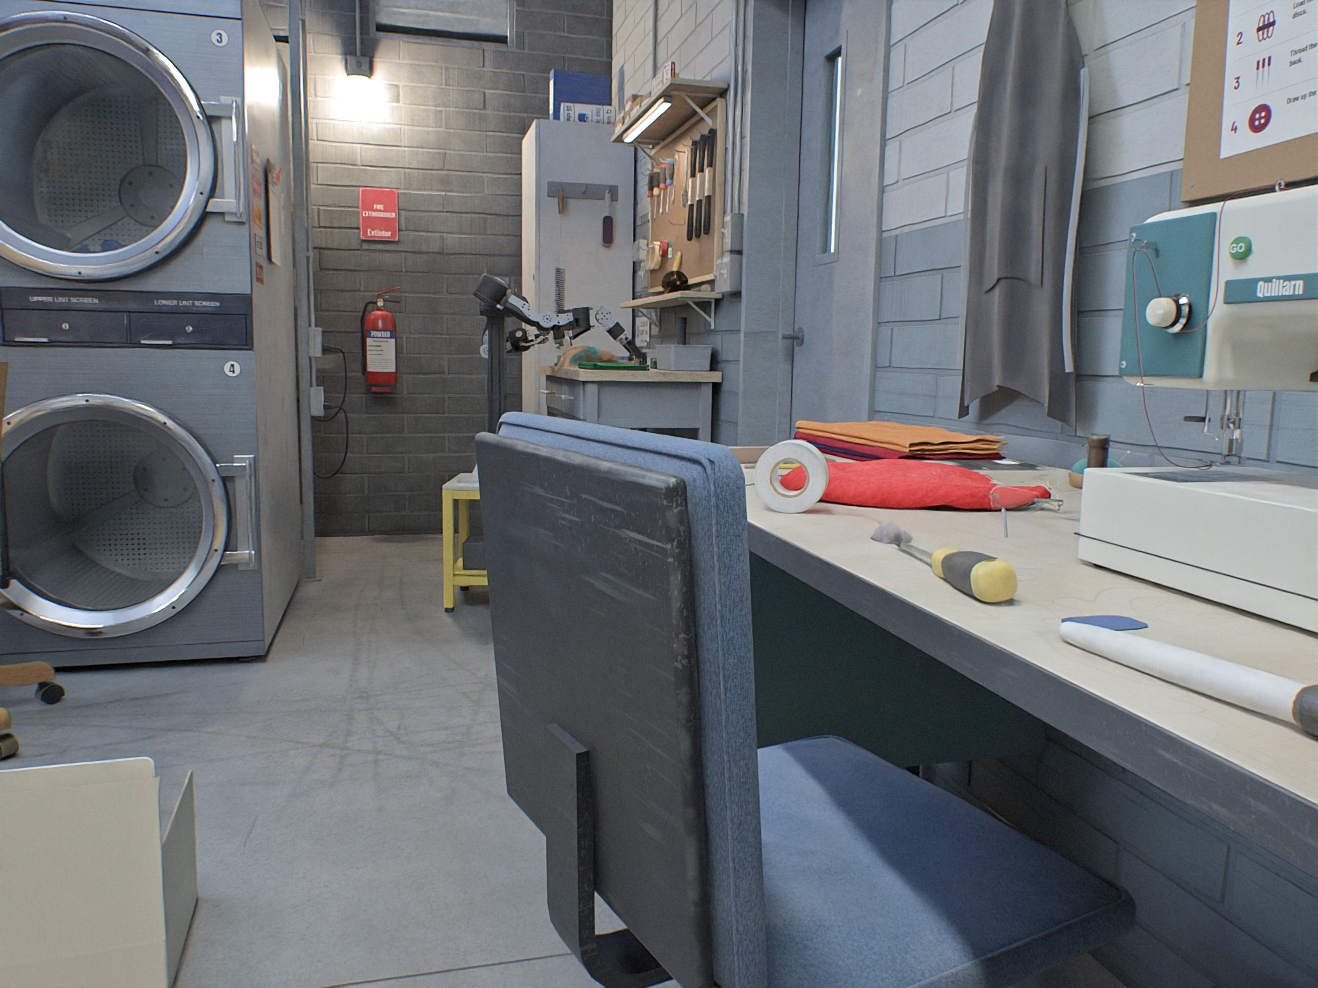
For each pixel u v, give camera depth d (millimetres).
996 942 852
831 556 877
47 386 2719
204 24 2702
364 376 4921
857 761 1190
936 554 796
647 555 691
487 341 3809
